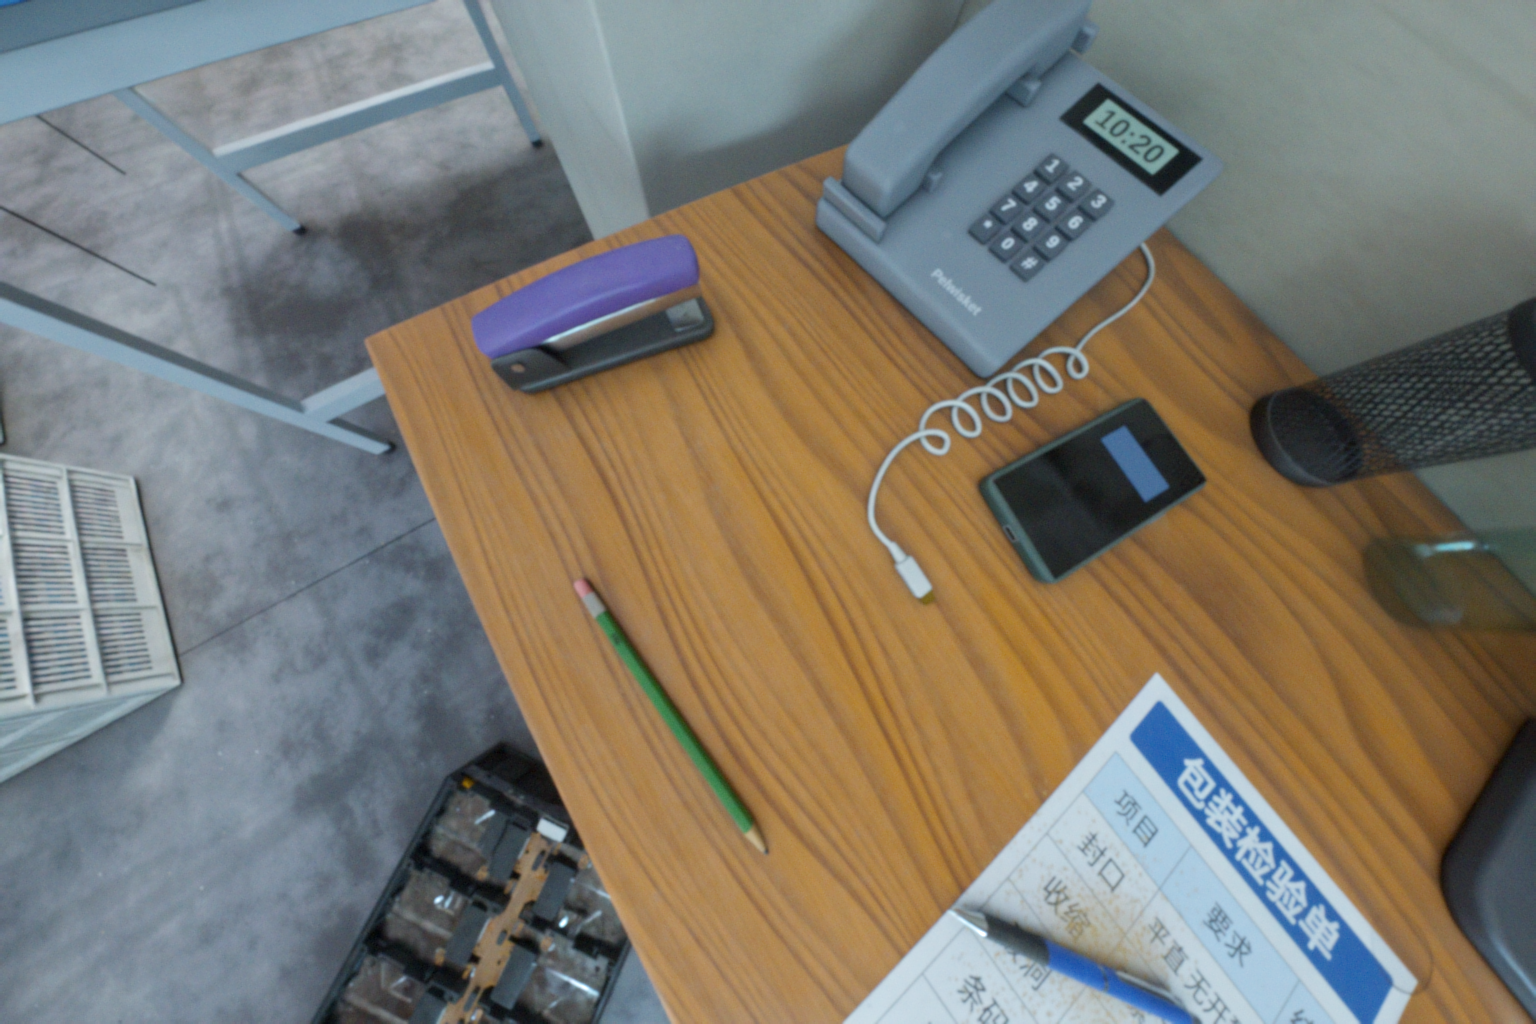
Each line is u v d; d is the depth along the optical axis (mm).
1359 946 164
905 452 215
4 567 652
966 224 219
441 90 1029
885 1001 149
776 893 157
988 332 214
